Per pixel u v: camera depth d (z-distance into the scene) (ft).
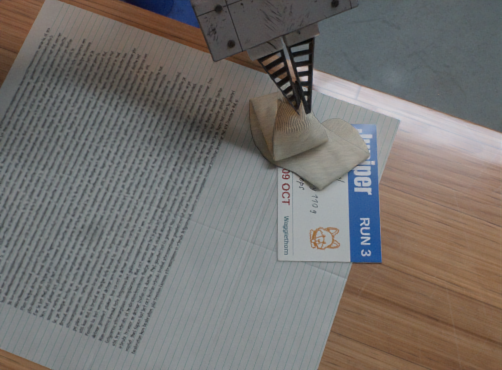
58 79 1.746
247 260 1.625
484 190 1.676
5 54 1.766
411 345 1.578
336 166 1.641
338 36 4.985
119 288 1.607
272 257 1.627
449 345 1.578
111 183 1.674
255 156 1.694
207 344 1.574
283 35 1.291
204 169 1.684
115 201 1.662
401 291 1.610
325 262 1.624
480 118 4.821
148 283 1.610
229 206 1.660
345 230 1.639
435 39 4.981
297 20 1.273
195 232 1.642
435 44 4.970
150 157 1.692
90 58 1.761
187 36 1.782
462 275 1.621
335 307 1.597
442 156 1.698
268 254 1.629
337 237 1.634
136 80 1.746
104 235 1.640
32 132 1.708
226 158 1.692
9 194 1.666
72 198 1.664
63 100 1.731
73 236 1.639
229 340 1.576
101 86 1.741
